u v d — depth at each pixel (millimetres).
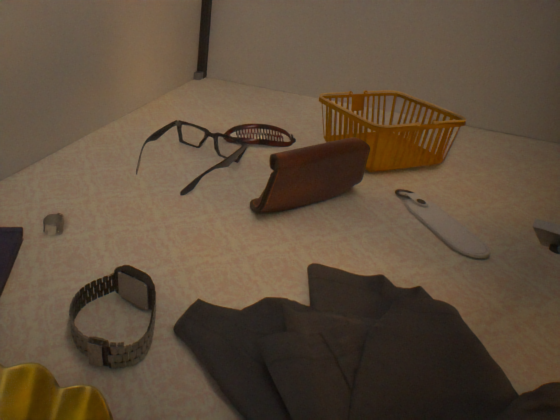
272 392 252
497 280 369
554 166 615
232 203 472
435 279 366
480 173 579
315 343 280
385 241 416
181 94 868
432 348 271
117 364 267
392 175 559
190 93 879
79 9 577
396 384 255
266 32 929
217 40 989
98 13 618
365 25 829
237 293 339
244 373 261
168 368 271
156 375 266
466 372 254
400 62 809
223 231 420
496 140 706
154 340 291
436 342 276
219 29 982
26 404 216
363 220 451
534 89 714
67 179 503
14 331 292
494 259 397
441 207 485
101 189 486
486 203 499
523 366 284
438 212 464
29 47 502
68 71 575
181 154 590
